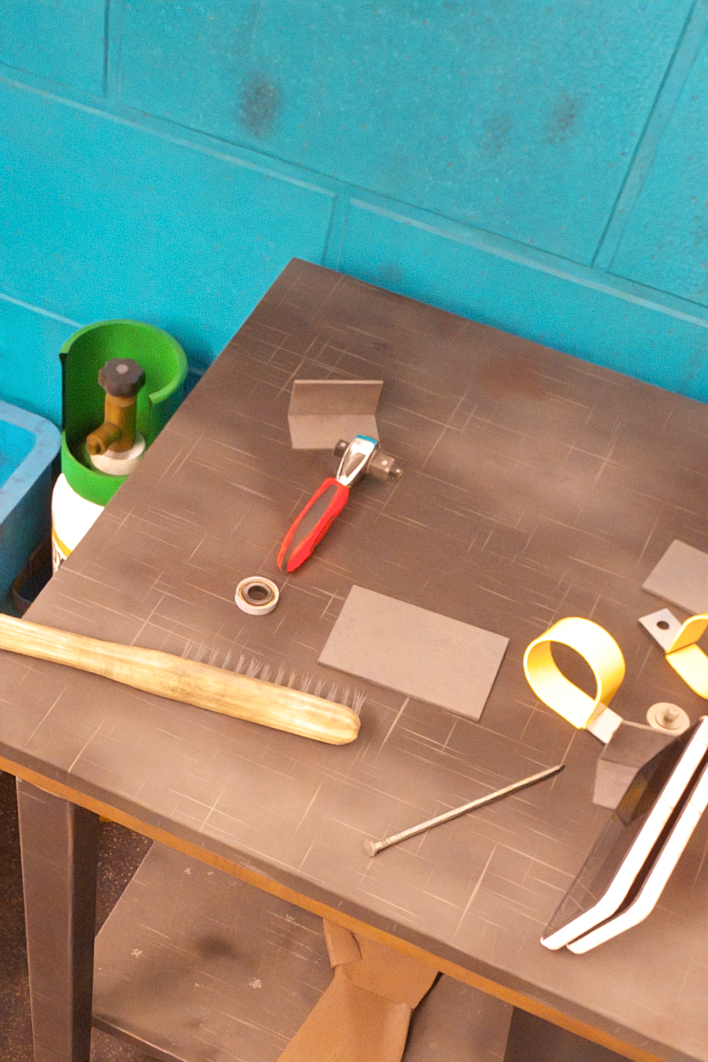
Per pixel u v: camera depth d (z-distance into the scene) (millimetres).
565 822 860
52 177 1220
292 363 1065
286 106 1063
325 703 860
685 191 972
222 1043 1422
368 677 907
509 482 1010
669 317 1053
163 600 937
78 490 1325
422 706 901
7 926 1760
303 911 1506
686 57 906
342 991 1440
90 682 899
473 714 895
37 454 1408
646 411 1056
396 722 894
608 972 808
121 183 1191
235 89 1071
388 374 1064
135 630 923
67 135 1178
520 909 827
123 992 1446
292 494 994
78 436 1361
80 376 1296
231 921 1495
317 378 1058
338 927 1479
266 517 981
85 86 1131
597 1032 815
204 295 1246
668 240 1006
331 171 1088
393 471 983
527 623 942
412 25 969
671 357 1079
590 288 1064
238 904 1506
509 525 988
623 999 800
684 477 1021
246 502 987
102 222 1234
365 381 1007
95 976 1454
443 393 1056
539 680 908
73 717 884
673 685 920
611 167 983
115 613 929
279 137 1086
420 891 830
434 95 1002
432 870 838
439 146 1030
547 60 946
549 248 1054
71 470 1312
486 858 844
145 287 1270
